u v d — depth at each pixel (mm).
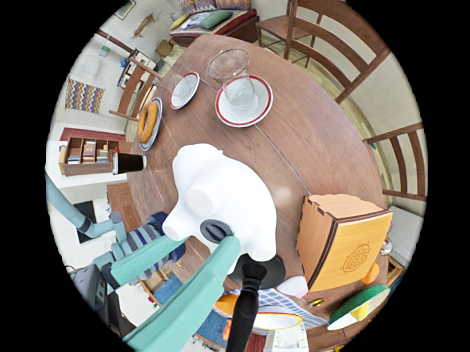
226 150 188
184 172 93
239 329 56
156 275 1047
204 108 198
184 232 78
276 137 159
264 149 167
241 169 97
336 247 55
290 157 155
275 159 163
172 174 240
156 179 271
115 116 1529
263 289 173
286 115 150
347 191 121
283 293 168
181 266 283
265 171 170
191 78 194
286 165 158
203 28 516
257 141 170
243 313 81
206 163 92
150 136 239
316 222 97
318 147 137
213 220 77
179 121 223
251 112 164
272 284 168
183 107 217
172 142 234
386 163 366
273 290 175
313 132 138
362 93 340
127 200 1212
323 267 59
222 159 103
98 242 515
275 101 153
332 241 59
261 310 162
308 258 95
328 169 134
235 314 82
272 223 88
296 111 144
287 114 149
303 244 122
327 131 129
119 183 1191
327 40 109
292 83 138
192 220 84
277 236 169
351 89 168
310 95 131
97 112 921
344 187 123
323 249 69
